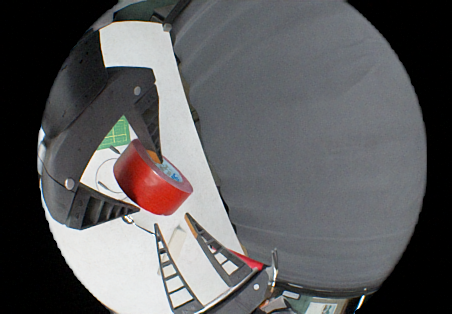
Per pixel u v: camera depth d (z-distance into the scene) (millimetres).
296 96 287
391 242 161
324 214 341
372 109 177
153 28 371
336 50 181
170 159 448
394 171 167
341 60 184
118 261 238
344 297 255
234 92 406
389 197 184
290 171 375
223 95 437
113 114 51
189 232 460
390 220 178
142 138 113
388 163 179
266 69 312
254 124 385
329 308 623
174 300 320
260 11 222
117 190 298
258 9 219
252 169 463
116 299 147
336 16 114
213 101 475
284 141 344
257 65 318
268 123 356
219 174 602
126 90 53
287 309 77
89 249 174
